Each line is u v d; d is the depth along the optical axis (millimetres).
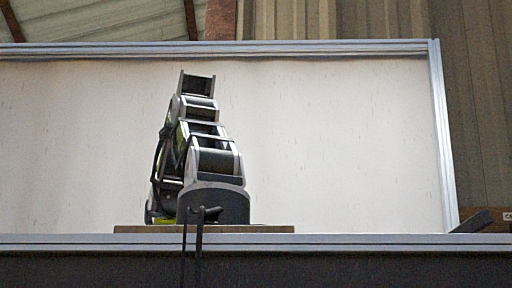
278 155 2088
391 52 2198
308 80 2204
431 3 2831
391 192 2024
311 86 2195
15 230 2030
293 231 954
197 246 898
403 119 2123
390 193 2024
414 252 924
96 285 930
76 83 2220
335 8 2802
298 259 934
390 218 1992
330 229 1996
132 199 2056
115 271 937
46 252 945
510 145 2562
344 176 2064
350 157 2087
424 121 2123
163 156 1487
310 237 935
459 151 2558
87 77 2227
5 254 952
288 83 2195
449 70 2706
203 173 1074
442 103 2091
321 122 2142
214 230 958
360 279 920
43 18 5898
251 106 2174
